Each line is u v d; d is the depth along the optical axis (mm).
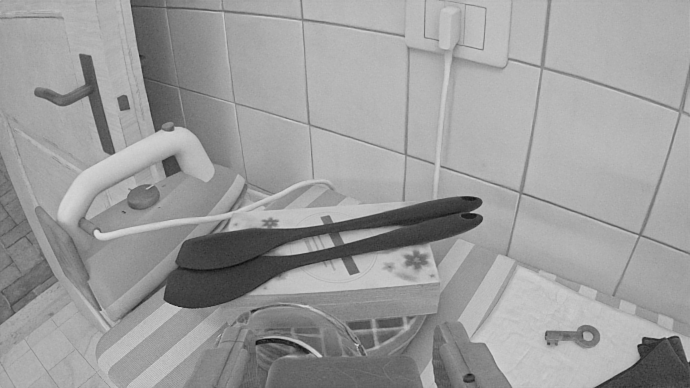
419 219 420
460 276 479
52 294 1598
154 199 495
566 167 476
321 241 415
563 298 441
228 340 173
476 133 525
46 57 650
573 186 481
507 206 547
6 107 937
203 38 717
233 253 392
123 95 575
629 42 371
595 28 386
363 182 668
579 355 381
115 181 450
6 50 773
